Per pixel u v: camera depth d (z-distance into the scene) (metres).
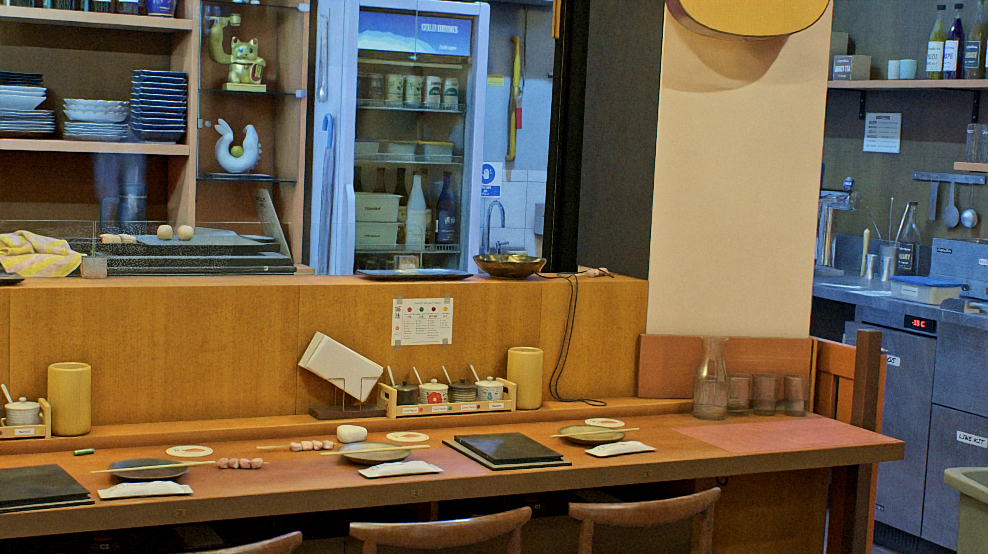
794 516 3.549
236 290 3.085
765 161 3.570
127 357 2.996
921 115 5.615
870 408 3.478
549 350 3.460
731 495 3.451
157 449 2.919
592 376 3.525
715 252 3.581
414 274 3.361
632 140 3.622
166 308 3.021
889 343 4.938
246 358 3.114
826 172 6.126
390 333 3.263
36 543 2.855
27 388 2.911
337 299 3.194
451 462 2.924
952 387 4.675
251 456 2.896
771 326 3.624
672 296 3.579
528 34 5.969
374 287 3.231
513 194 6.029
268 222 5.384
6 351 2.883
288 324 3.149
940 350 4.722
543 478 2.897
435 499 2.790
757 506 3.491
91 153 5.208
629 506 2.851
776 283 3.612
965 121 5.407
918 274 5.607
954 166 5.179
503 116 5.963
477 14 5.194
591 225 3.809
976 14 5.353
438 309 3.310
